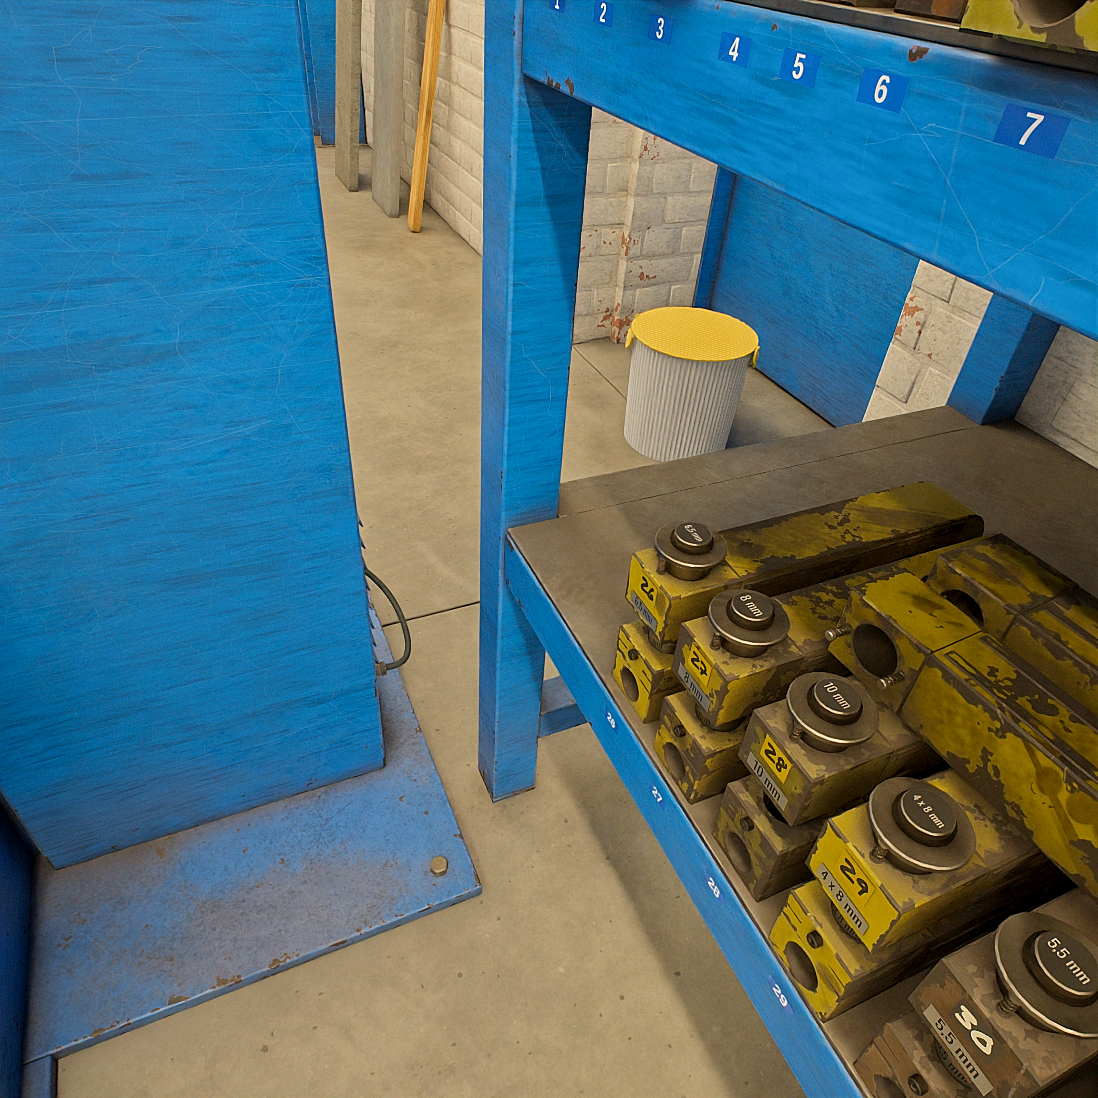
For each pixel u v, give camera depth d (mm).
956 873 359
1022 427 961
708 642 465
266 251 592
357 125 2955
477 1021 826
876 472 860
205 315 602
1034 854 377
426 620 1280
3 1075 713
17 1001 779
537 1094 779
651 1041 822
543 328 626
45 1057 761
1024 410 976
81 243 541
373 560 1388
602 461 1685
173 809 918
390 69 2608
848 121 277
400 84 2620
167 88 509
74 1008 795
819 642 470
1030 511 819
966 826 357
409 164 3140
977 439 931
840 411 1819
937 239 254
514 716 929
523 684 899
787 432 1832
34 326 560
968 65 233
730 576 513
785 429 1843
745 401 1939
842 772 402
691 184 1954
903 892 351
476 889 918
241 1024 810
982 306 998
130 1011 796
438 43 2440
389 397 1843
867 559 561
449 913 912
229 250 581
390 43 2570
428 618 1284
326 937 863
